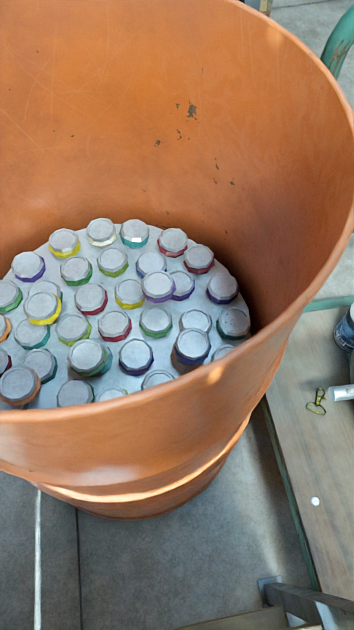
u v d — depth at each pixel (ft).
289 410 3.259
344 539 2.862
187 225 3.055
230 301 2.782
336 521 2.911
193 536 3.496
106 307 2.780
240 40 1.860
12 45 2.055
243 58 1.904
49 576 3.371
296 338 3.540
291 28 6.815
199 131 2.361
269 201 2.220
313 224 1.764
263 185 2.224
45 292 2.585
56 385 2.532
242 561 3.417
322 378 3.379
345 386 2.857
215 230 2.893
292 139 1.874
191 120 2.333
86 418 1.008
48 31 2.053
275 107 1.903
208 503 3.608
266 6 5.553
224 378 1.211
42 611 3.272
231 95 2.073
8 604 3.294
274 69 1.807
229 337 2.656
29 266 2.818
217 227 2.854
